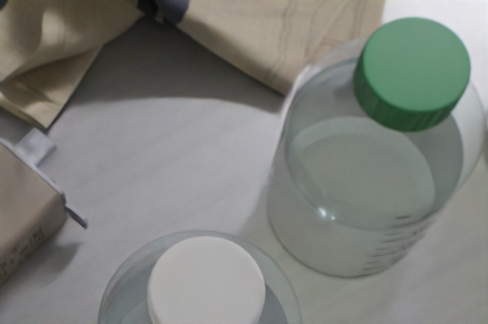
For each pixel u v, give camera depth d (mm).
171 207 438
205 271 302
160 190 440
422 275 429
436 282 428
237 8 449
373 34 321
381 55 319
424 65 318
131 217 437
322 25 454
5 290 429
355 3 458
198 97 450
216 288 301
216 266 303
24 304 428
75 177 441
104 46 457
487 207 436
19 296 429
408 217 354
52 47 425
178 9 427
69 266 432
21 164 412
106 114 448
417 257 431
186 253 304
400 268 430
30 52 454
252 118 447
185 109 449
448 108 316
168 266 303
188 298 301
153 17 441
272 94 450
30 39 456
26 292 429
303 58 444
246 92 450
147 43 457
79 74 445
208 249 304
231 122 447
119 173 442
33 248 427
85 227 424
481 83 450
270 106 449
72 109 449
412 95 316
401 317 425
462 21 458
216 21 434
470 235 433
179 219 436
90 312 427
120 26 443
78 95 451
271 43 443
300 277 429
